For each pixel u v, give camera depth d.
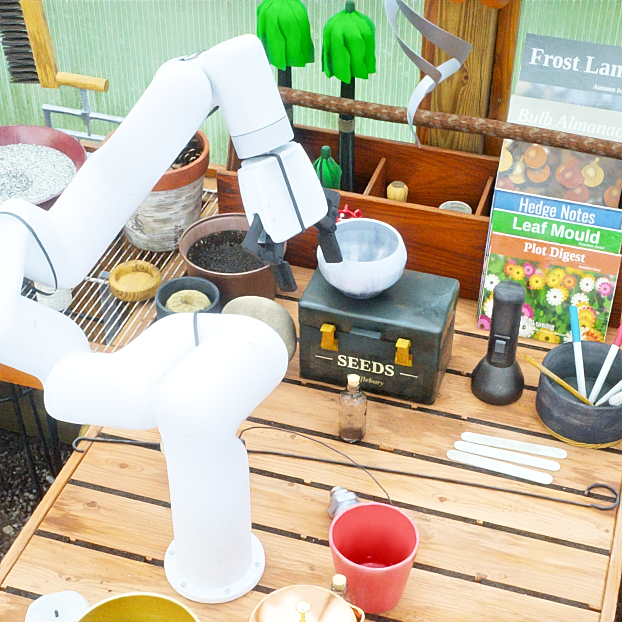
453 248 1.899
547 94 1.936
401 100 2.072
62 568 1.521
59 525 1.574
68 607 1.386
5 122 2.349
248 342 1.360
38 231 1.483
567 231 1.807
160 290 1.812
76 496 1.613
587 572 1.531
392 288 1.742
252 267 1.907
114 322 1.901
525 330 1.876
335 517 1.461
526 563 1.541
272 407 1.752
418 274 1.768
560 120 1.931
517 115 1.946
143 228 2.009
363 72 1.882
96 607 1.274
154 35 2.135
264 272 1.853
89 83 2.070
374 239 1.760
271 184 1.517
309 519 1.590
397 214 1.890
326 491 1.629
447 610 1.481
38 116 2.317
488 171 2.001
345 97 1.942
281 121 1.502
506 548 1.559
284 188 1.528
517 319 1.689
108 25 2.149
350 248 1.764
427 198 2.067
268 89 1.486
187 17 2.094
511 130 1.840
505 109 2.004
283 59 1.903
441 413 1.749
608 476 1.659
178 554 1.484
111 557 1.536
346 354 1.744
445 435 1.714
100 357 1.429
